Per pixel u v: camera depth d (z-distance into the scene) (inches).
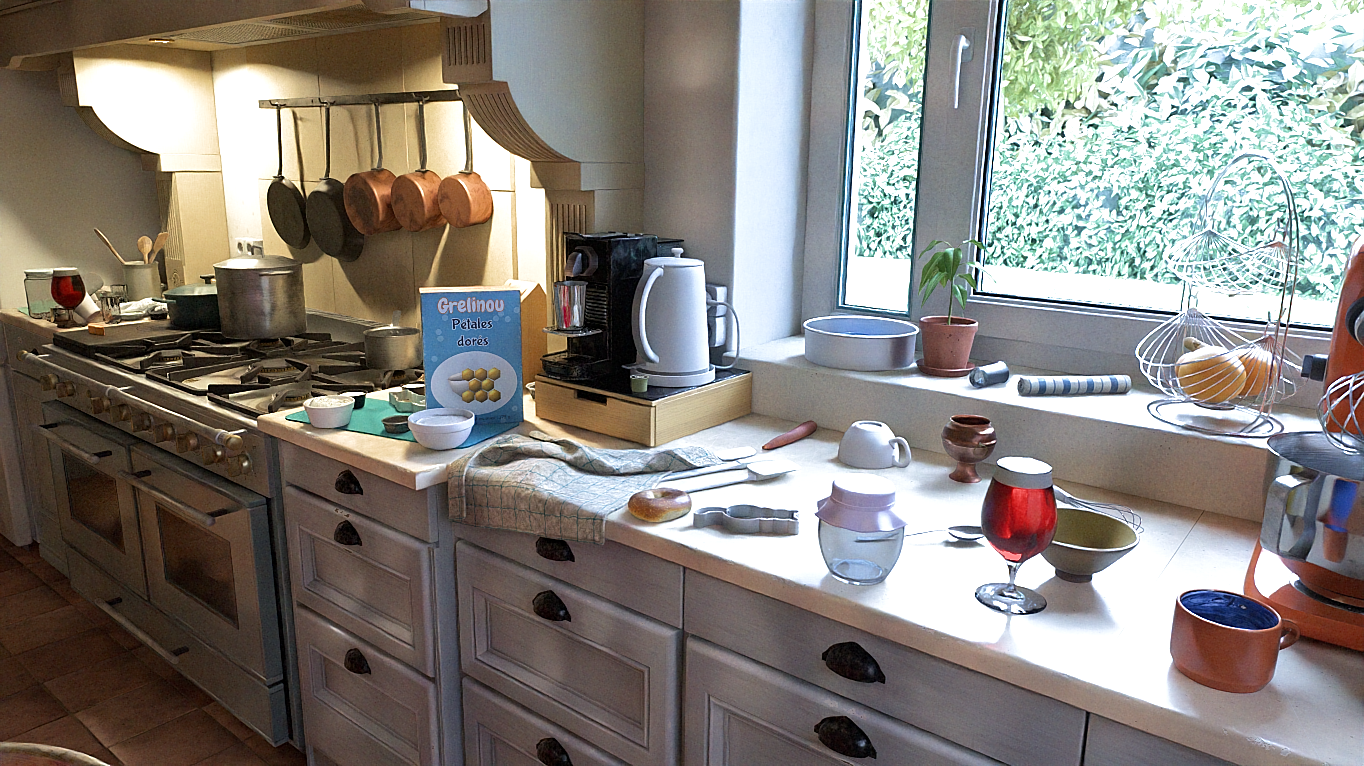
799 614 47.72
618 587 56.03
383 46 100.84
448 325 69.97
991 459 65.05
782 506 56.78
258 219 126.03
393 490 66.34
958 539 52.20
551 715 61.80
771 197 80.53
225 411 80.31
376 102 103.07
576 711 60.45
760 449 67.90
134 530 94.65
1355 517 39.17
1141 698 36.93
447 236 99.57
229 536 80.42
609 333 72.70
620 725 57.99
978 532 52.41
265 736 83.24
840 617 45.15
